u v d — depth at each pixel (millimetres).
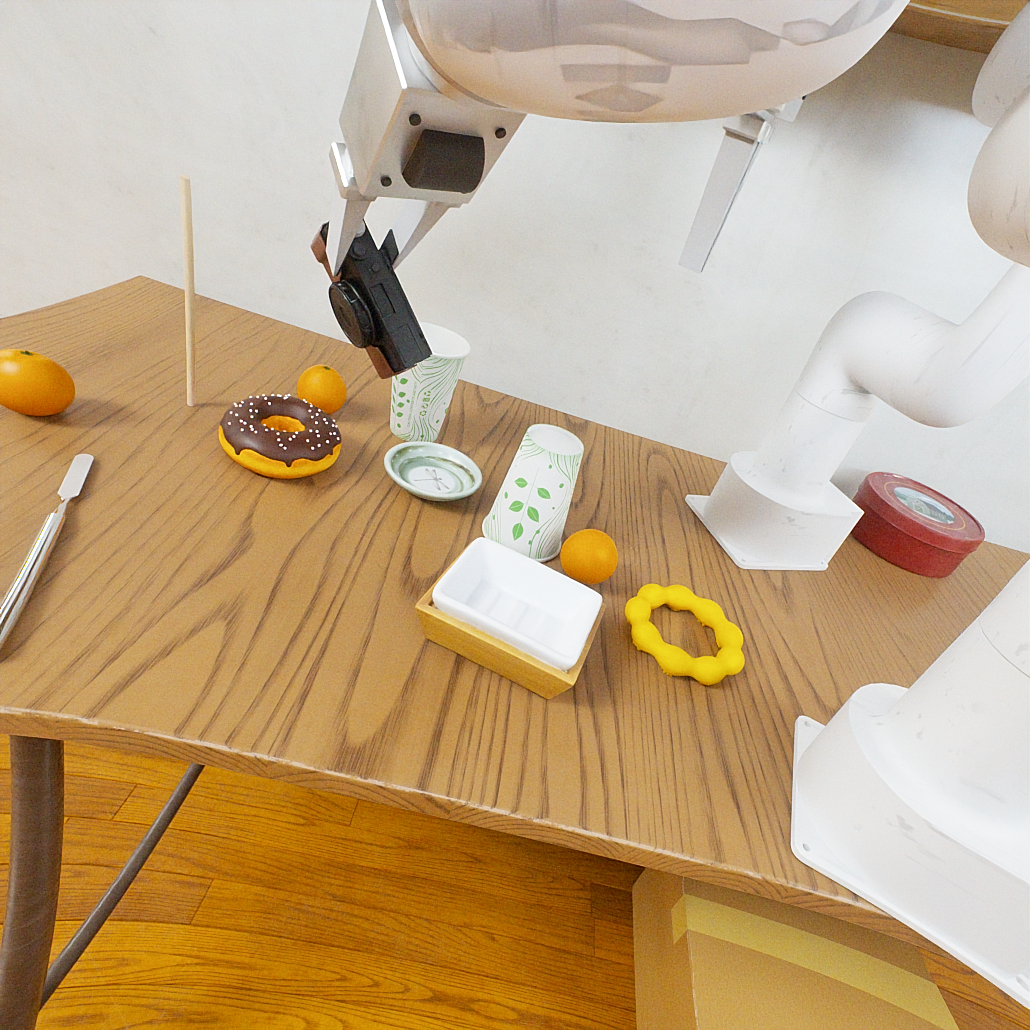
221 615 442
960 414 543
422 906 1052
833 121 708
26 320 662
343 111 364
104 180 788
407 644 469
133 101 745
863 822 412
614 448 843
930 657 666
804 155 724
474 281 817
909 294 797
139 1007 891
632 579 618
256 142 751
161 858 1006
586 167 742
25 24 729
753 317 821
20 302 876
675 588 589
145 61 726
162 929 945
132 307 750
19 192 806
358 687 428
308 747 385
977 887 387
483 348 864
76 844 999
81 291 860
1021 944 393
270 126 742
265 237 806
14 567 428
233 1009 903
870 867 415
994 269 779
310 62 708
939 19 601
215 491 541
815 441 655
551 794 408
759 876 409
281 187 774
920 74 689
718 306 816
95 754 1097
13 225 826
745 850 419
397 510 594
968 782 385
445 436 732
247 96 729
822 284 796
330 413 684
